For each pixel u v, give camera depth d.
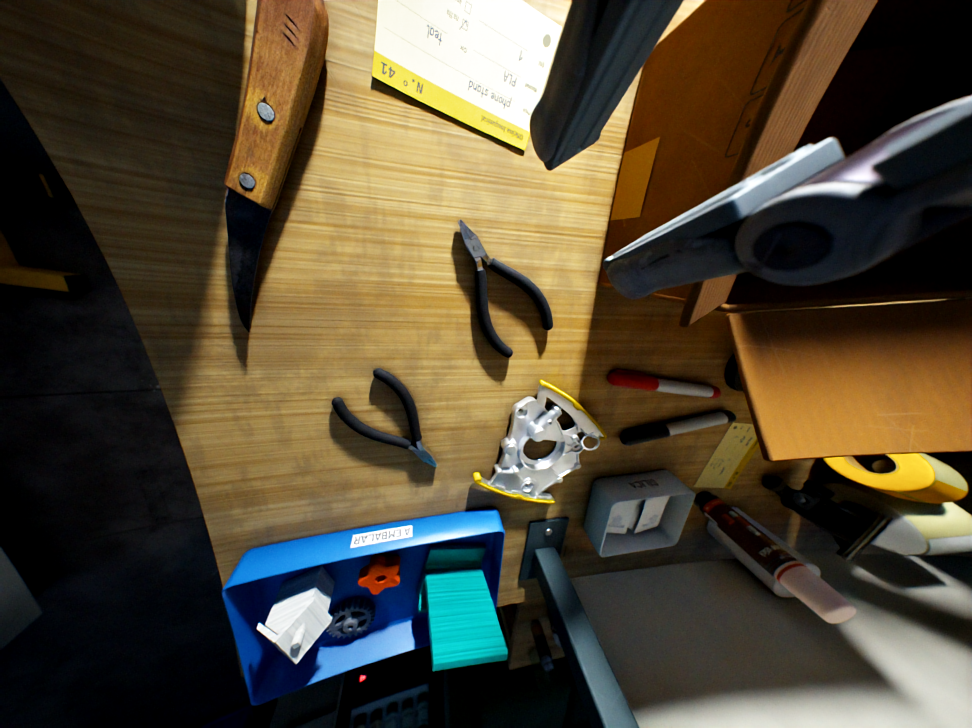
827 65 0.102
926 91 0.223
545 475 0.308
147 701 1.577
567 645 0.288
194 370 0.207
